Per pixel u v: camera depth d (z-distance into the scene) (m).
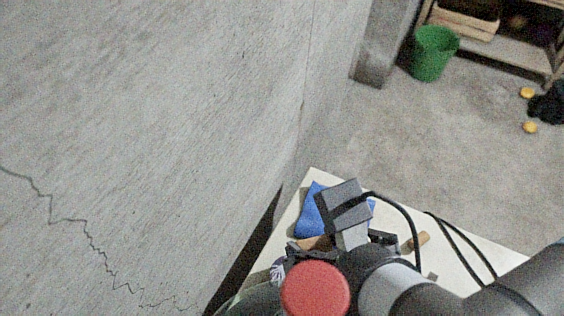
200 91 0.420
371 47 2.193
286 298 0.224
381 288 0.319
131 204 0.386
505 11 2.677
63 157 0.281
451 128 2.227
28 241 0.282
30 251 0.288
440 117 2.272
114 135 0.321
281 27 0.555
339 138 2.147
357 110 2.274
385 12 2.008
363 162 2.061
